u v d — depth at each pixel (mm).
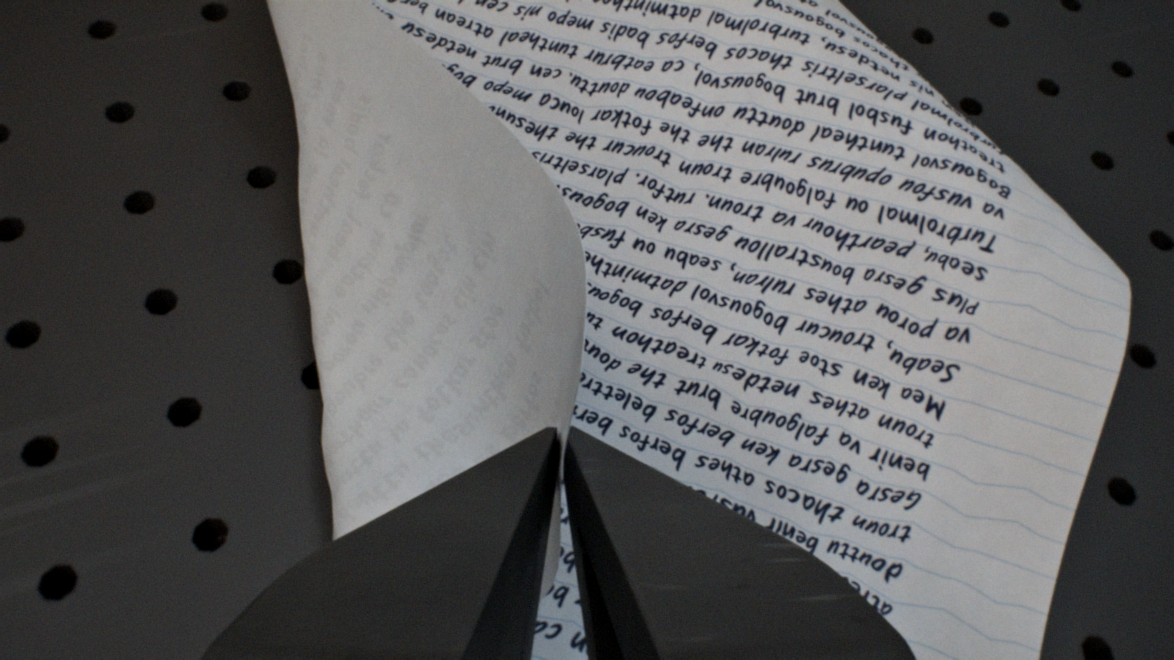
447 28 228
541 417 151
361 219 170
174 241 199
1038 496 186
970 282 192
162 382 185
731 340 199
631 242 208
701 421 193
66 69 216
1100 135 249
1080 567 192
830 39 211
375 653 71
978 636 180
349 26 164
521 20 228
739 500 187
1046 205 201
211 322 192
